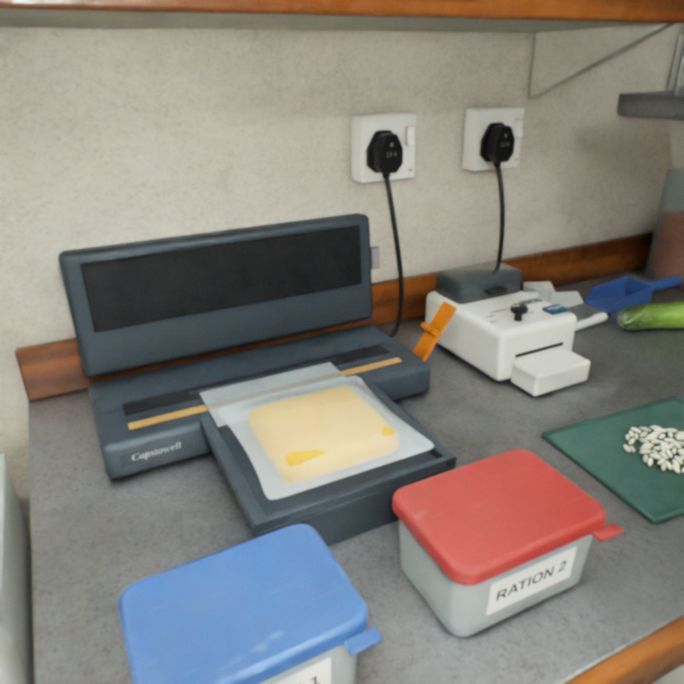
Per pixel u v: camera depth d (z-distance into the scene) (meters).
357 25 0.651
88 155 0.669
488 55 0.848
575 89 0.941
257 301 0.731
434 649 0.411
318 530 0.487
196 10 0.424
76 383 0.745
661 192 1.126
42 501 0.559
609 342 0.857
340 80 0.766
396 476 0.499
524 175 0.961
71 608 0.447
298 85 0.744
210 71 0.693
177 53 0.670
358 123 0.770
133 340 0.682
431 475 0.518
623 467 0.587
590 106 0.968
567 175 1.003
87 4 0.393
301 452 0.497
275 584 0.371
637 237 1.118
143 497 0.562
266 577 0.376
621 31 0.742
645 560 0.481
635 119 1.024
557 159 0.980
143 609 0.355
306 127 0.769
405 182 0.867
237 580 0.374
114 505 0.552
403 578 0.468
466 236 0.956
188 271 0.682
